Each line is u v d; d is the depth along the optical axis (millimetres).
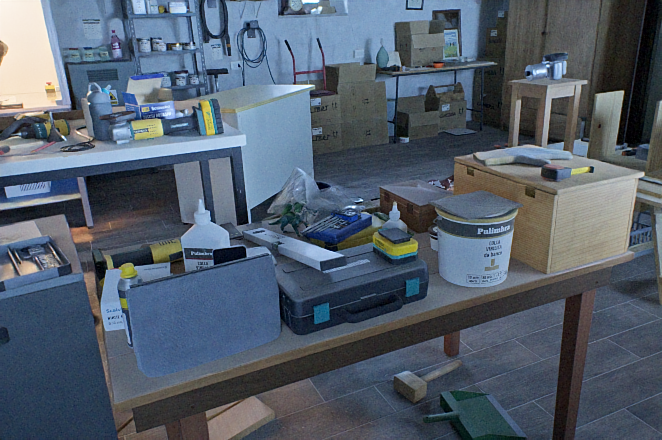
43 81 4397
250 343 1155
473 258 1350
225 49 5723
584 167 1458
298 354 1162
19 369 1179
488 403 2041
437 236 1438
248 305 1132
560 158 1599
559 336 2444
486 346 2390
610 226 1481
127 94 2161
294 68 5755
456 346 2311
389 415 2006
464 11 6787
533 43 5902
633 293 2782
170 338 1068
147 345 1055
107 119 1902
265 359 1130
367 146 6119
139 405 1041
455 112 6674
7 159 1811
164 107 2191
